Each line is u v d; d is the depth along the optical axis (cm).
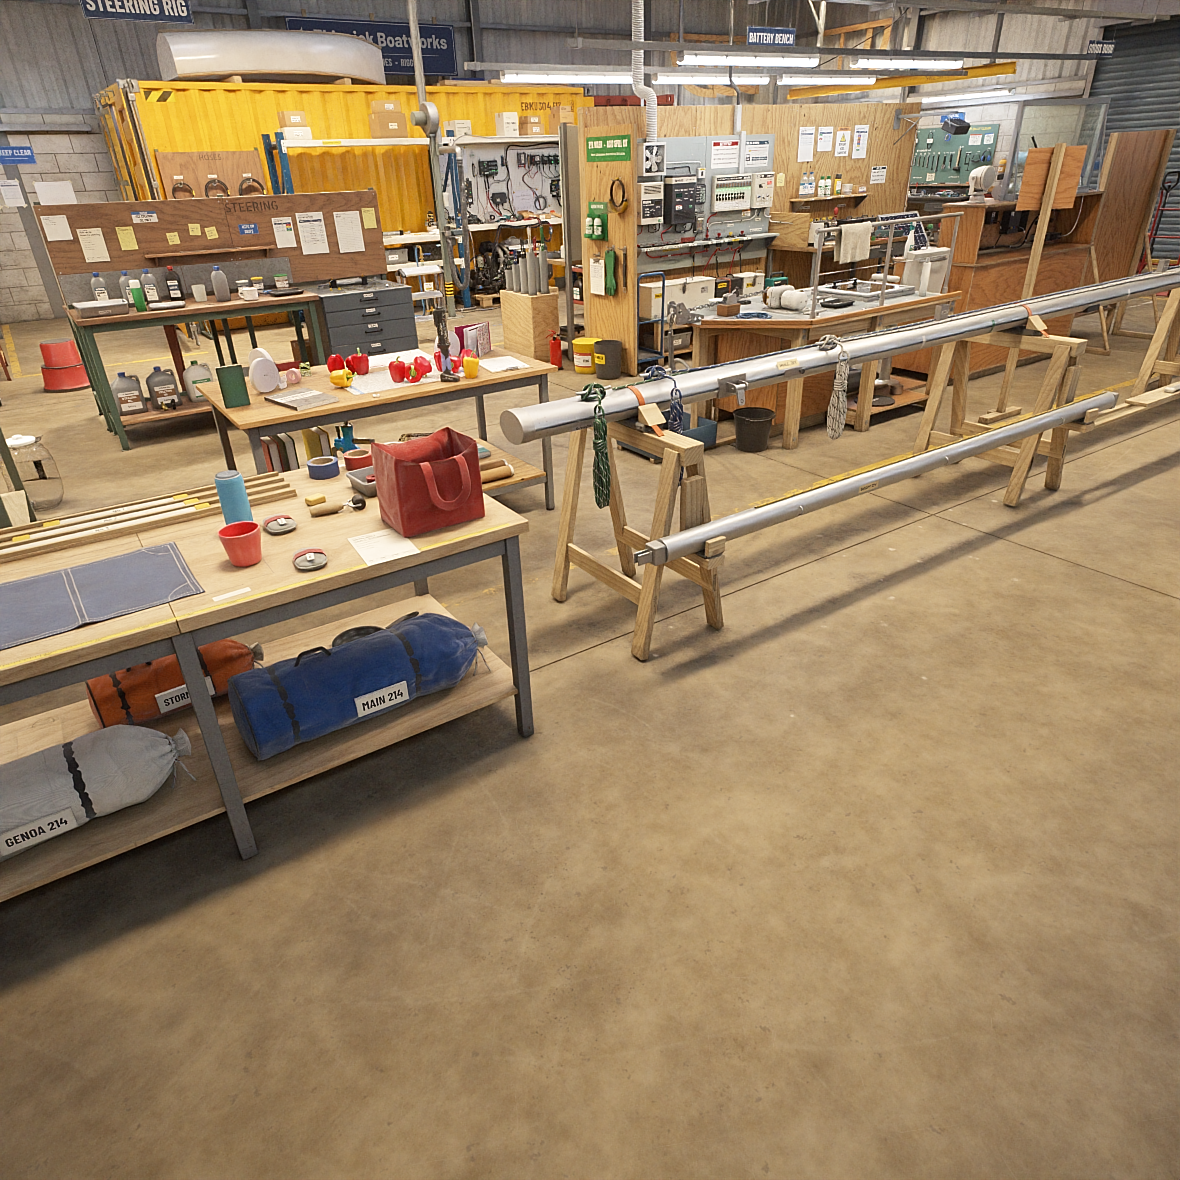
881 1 812.4
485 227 1065.3
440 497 235.0
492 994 192.5
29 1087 178.2
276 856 233.6
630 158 643.5
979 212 595.9
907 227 903.2
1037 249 521.4
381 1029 186.0
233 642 274.9
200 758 242.5
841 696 291.6
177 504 256.9
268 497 260.4
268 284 643.2
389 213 1061.9
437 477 233.3
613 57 1441.7
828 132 825.6
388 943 206.2
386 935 208.3
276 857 233.3
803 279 883.4
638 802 247.4
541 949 202.9
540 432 278.9
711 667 310.9
